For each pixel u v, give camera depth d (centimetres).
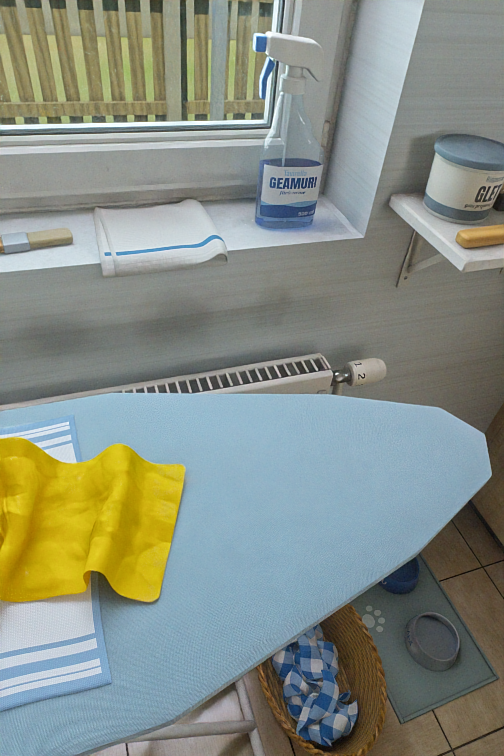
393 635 127.0
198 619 42.6
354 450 57.1
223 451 55.5
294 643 119.6
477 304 98.6
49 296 68.3
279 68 72.7
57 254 67.9
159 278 71.9
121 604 43.0
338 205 84.5
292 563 46.8
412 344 100.6
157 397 60.6
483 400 124.8
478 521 153.5
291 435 58.0
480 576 140.7
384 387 107.6
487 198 66.3
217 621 42.6
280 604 44.0
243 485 52.6
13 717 36.6
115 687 38.5
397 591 134.1
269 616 43.2
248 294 78.9
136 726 37.1
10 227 72.0
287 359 86.6
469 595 136.5
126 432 56.3
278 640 42.3
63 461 52.8
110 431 56.3
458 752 110.7
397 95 65.4
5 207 74.1
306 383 84.2
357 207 79.0
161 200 80.5
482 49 64.1
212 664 40.2
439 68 64.0
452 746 111.4
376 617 129.9
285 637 42.5
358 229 79.7
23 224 72.9
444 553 144.9
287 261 77.0
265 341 87.0
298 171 71.8
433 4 58.6
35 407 57.9
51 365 76.2
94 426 56.6
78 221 74.8
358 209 78.8
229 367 88.6
